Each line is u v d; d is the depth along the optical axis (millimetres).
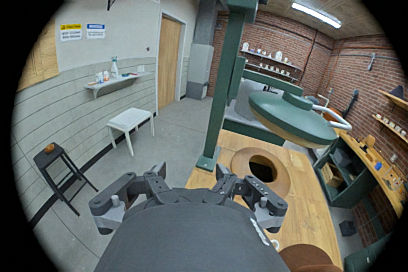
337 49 2262
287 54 3045
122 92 1586
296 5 1642
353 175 1363
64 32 515
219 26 3073
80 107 1013
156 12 1475
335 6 1066
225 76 488
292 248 381
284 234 442
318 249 357
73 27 570
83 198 975
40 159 533
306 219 503
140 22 1319
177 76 3169
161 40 2063
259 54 3114
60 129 826
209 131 645
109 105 1430
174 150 1928
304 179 740
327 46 2504
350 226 976
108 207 64
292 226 474
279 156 904
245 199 120
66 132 904
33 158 503
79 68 845
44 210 619
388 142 944
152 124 1963
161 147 1925
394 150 819
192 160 1830
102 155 1501
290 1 1641
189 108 3275
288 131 360
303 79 3275
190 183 604
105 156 1524
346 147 1617
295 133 349
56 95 698
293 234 441
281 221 76
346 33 1660
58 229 603
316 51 2710
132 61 1540
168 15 1759
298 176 757
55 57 544
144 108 2223
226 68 469
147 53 1764
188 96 3906
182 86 3508
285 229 462
